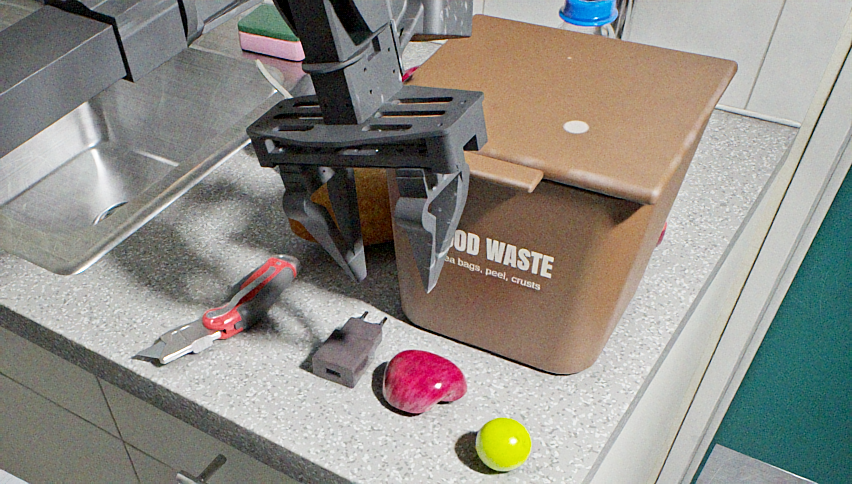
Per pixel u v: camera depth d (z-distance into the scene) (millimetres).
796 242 955
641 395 628
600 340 577
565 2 673
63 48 307
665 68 528
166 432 764
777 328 1173
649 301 650
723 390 1111
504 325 591
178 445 769
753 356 1199
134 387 663
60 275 724
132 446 845
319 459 572
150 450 819
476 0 892
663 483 1245
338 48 416
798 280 1106
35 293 710
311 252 720
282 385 620
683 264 676
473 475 554
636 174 457
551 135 488
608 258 502
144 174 1132
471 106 415
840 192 998
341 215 531
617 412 580
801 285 1108
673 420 1147
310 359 635
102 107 1151
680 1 777
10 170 1098
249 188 790
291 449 580
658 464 1229
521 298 562
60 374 819
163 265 723
